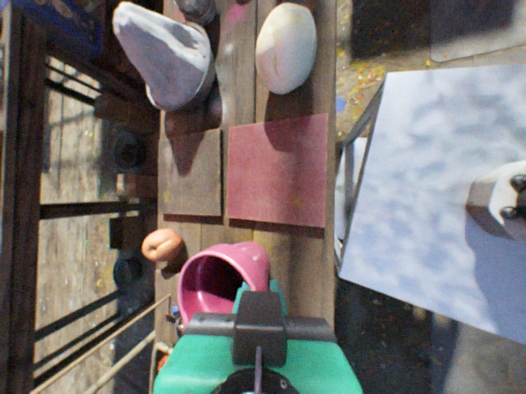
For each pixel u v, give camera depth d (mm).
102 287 1833
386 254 367
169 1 413
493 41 703
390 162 368
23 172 783
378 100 404
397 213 361
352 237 394
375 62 871
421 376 773
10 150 743
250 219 295
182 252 378
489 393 686
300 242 275
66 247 2192
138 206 1336
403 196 357
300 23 193
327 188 260
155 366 371
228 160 316
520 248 292
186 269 212
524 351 652
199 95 321
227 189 315
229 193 313
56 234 2316
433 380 754
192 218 369
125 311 1664
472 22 729
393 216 363
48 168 2469
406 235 354
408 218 353
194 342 90
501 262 300
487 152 310
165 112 410
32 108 806
